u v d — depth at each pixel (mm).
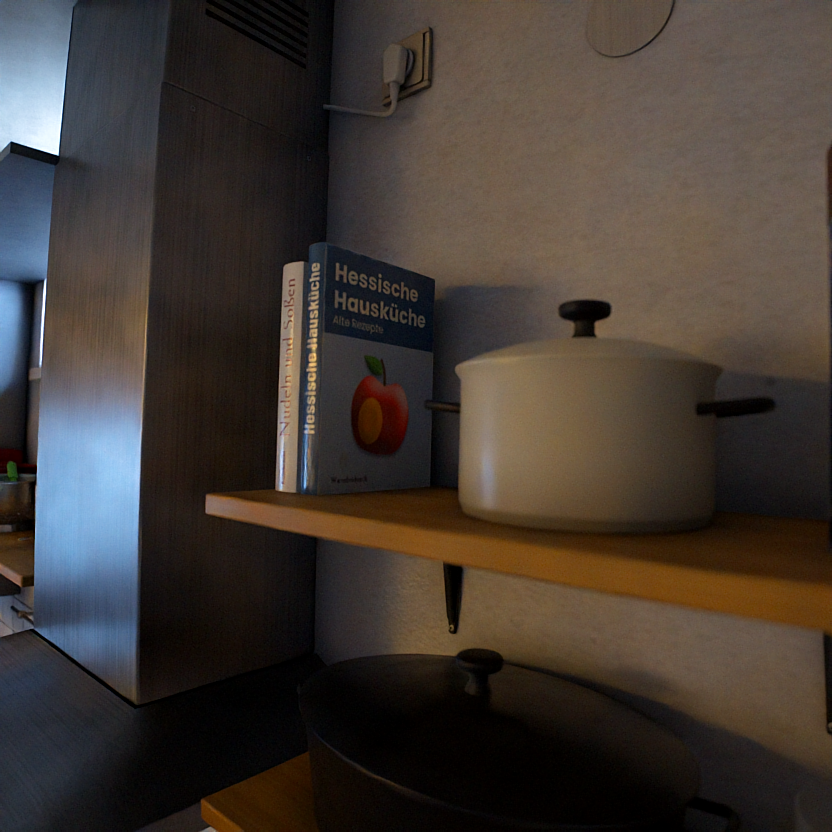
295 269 605
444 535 382
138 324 695
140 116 723
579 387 387
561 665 616
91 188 814
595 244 612
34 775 565
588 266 616
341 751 453
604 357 380
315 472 575
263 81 802
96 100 834
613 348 388
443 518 441
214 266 745
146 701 676
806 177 489
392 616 770
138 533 675
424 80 762
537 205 657
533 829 375
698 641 531
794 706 478
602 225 607
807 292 487
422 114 772
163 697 691
